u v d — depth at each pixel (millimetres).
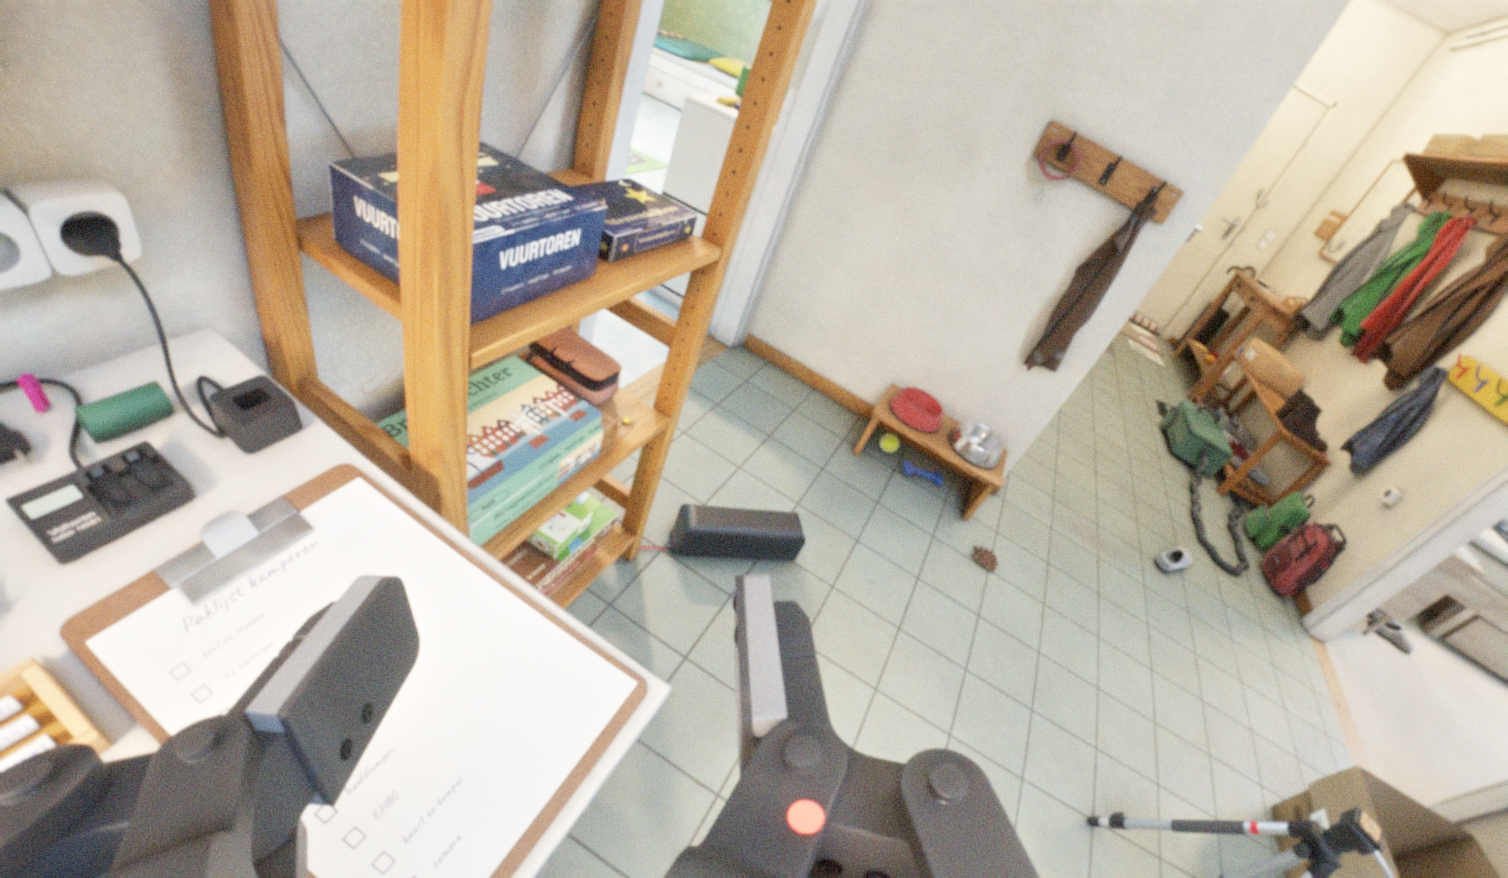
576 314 617
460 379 503
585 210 591
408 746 341
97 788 61
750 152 777
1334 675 1976
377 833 300
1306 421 2529
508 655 410
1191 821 1027
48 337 420
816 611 1419
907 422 1834
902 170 1704
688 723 1107
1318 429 2730
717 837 63
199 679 318
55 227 368
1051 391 1818
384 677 101
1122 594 1893
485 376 894
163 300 493
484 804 334
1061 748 1345
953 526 1852
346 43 521
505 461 786
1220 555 2341
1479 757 1904
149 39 384
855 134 1711
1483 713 2171
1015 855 62
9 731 256
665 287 2263
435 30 318
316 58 504
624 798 965
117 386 442
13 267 359
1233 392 3657
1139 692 1573
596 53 798
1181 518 2458
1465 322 2045
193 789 61
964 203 1674
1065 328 1631
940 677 1393
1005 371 1854
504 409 857
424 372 480
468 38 331
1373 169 3283
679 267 771
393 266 521
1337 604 2052
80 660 300
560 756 372
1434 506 1840
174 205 461
